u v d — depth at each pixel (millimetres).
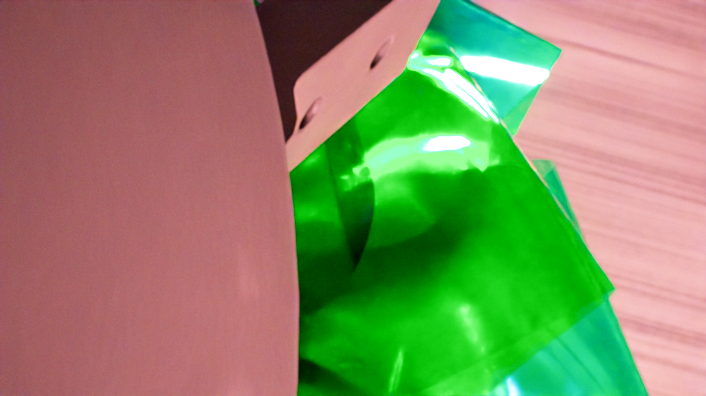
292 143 106
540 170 190
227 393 50
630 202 235
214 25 53
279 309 56
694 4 236
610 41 236
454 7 218
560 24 236
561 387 189
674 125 235
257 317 54
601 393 187
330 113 110
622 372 187
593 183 235
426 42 218
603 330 188
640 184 235
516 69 221
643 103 236
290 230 58
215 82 52
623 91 236
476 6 220
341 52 103
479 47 220
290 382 58
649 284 234
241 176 53
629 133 235
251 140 55
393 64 117
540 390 190
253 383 53
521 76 222
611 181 235
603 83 236
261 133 56
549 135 235
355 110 116
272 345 55
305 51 99
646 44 236
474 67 221
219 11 54
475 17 219
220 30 54
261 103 57
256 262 54
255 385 53
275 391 56
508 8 236
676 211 235
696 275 234
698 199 235
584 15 236
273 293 56
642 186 235
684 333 234
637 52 236
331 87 106
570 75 236
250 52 57
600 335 188
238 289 52
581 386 188
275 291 56
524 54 221
